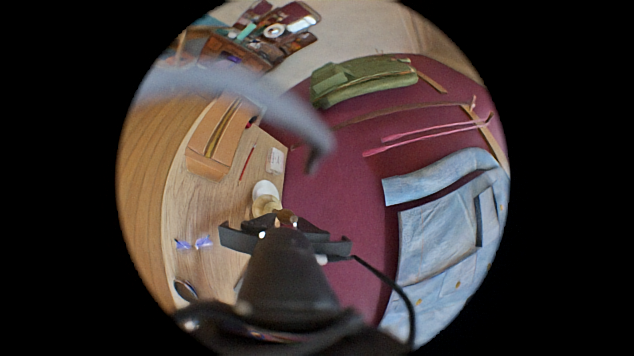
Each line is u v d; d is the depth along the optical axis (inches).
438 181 5.14
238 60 19.40
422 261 3.92
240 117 9.73
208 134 6.56
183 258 3.26
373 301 5.89
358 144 14.43
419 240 4.93
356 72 15.09
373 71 12.57
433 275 2.21
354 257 4.04
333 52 26.86
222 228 3.56
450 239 2.59
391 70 10.14
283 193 19.33
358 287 7.95
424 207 5.62
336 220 12.74
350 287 8.41
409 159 9.81
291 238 3.29
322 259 3.74
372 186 11.70
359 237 10.56
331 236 12.33
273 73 37.26
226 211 10.36
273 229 3.84
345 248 4.61
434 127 6.21
